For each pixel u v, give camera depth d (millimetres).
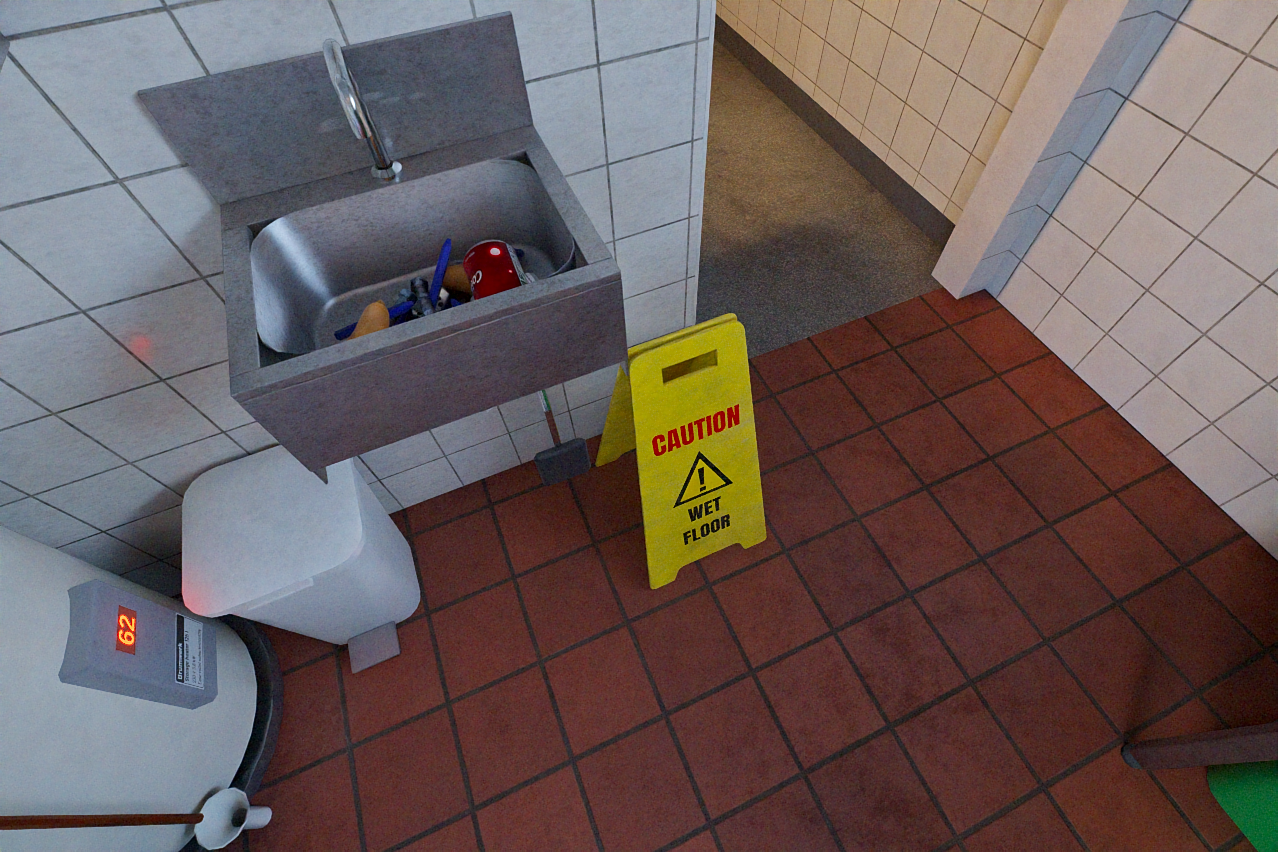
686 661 1247
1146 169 1302
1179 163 1242
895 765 1135
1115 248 1422
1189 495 1428
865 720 1178
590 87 839
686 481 1144
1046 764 1130
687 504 1189
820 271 1881
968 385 1623
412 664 1257
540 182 768
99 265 757
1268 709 1172
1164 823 1075
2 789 727
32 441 909
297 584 942
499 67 759
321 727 1194
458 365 678
